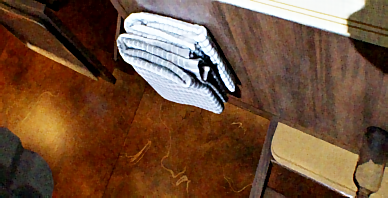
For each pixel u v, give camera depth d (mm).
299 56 503
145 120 1481
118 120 1526
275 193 872
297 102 633
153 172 1397
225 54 620
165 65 587
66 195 1500
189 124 1408
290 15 433
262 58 563
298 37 466
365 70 451
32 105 1718
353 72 468
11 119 1737
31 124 1684
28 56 1829
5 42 1921
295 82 574
